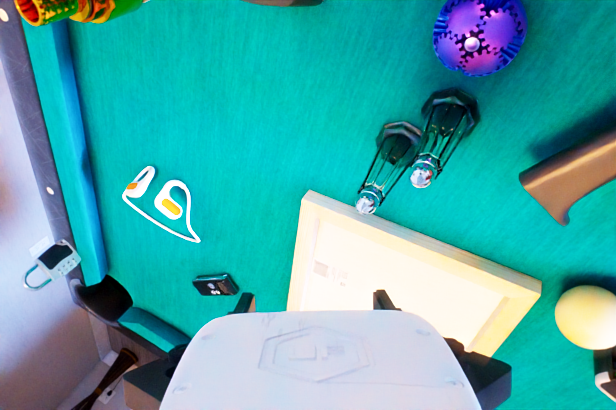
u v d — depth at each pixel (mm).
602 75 294
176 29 433
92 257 761
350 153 426
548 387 499
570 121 321
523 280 413
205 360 144
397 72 357
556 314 386
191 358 147
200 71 451
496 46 265
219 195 561
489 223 404
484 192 387
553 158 305
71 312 2861
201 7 405
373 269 508
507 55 284
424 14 322
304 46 381
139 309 900
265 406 114
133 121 549
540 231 385
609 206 344
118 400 3459
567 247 383
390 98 373
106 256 828
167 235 681
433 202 417
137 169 609
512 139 348
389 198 438
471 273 424
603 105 304
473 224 412
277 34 386
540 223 381
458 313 488
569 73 302
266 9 376
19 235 2089
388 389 121
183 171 565
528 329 460
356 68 371
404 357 141
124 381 174
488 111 343
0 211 1911
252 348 149
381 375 129
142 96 514
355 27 351
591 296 365
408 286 498
